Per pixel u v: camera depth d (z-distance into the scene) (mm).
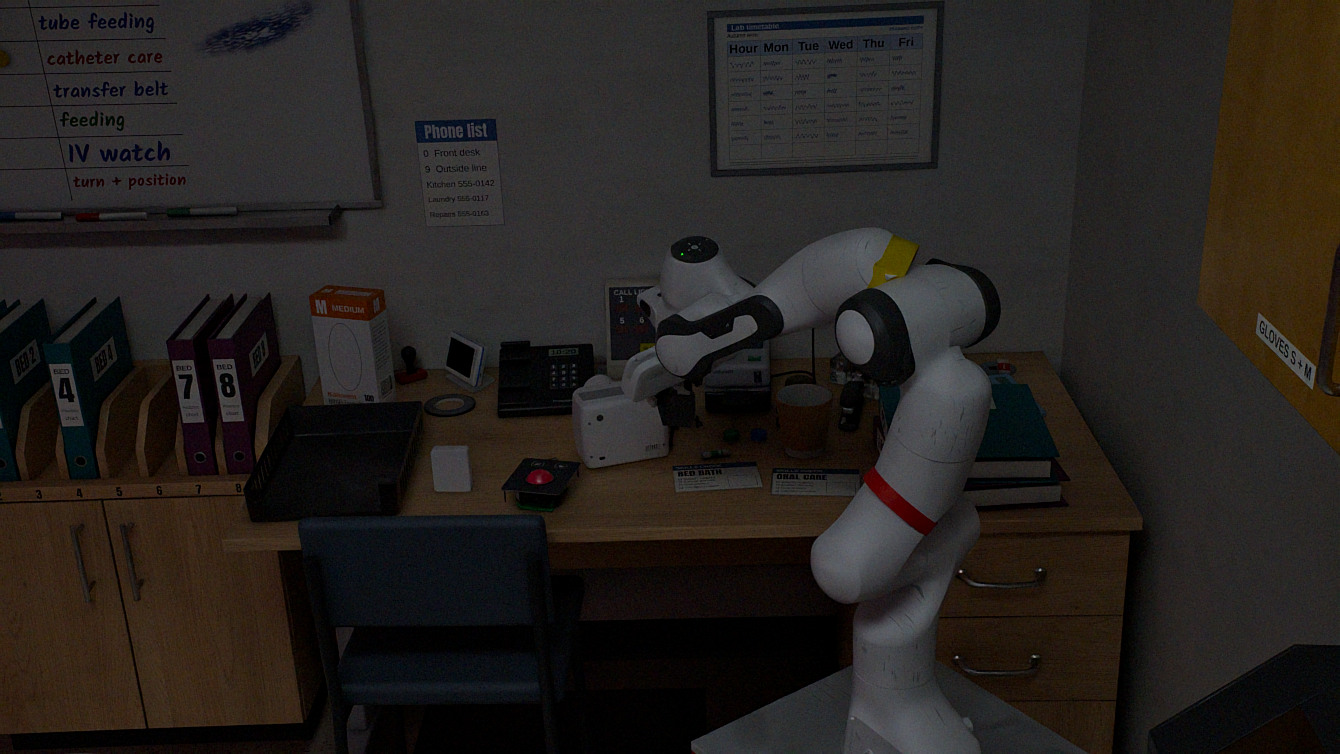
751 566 3305
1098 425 2821
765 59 2860
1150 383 2489
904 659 1966
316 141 2934
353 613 2470
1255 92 1103
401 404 2808
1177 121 2320
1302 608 1899
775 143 2924
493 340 3106
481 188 2975
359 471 2677
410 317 3091
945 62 2858
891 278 1819
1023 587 2443
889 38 2840
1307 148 1014
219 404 2841
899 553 1869
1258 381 2015
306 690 3109
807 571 3306
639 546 3100
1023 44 2842
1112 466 2734
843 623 3144
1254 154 1107
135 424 3046
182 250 3045
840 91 2881
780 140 2922
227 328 2864
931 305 1761
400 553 2402
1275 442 1964
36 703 3081
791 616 3352
